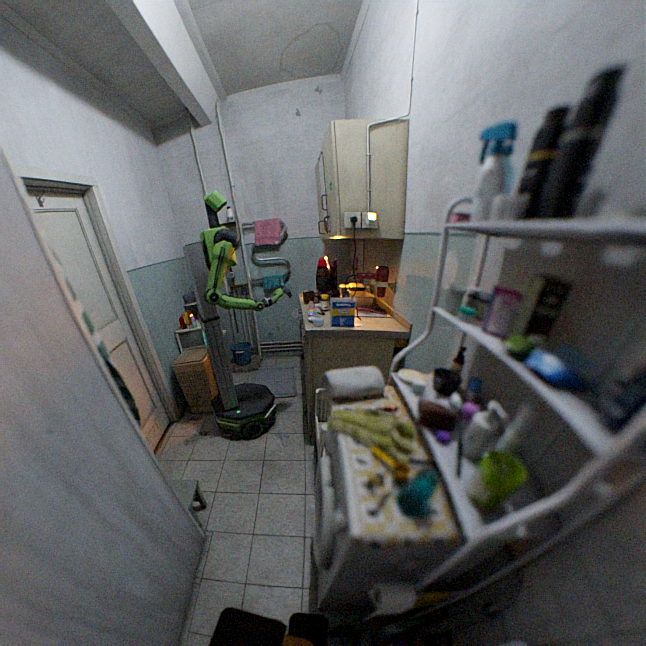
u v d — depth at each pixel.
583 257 0.178
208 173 1.479
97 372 0.650
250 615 1.136
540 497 0.361
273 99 0.907
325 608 1.069
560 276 0.216
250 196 1.637
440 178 0.457
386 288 1.281
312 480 1.636
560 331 0.276
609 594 0.181
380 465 0.577
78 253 1.046
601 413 0.175
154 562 0.953
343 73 0.661
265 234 1.861
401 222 0.814
